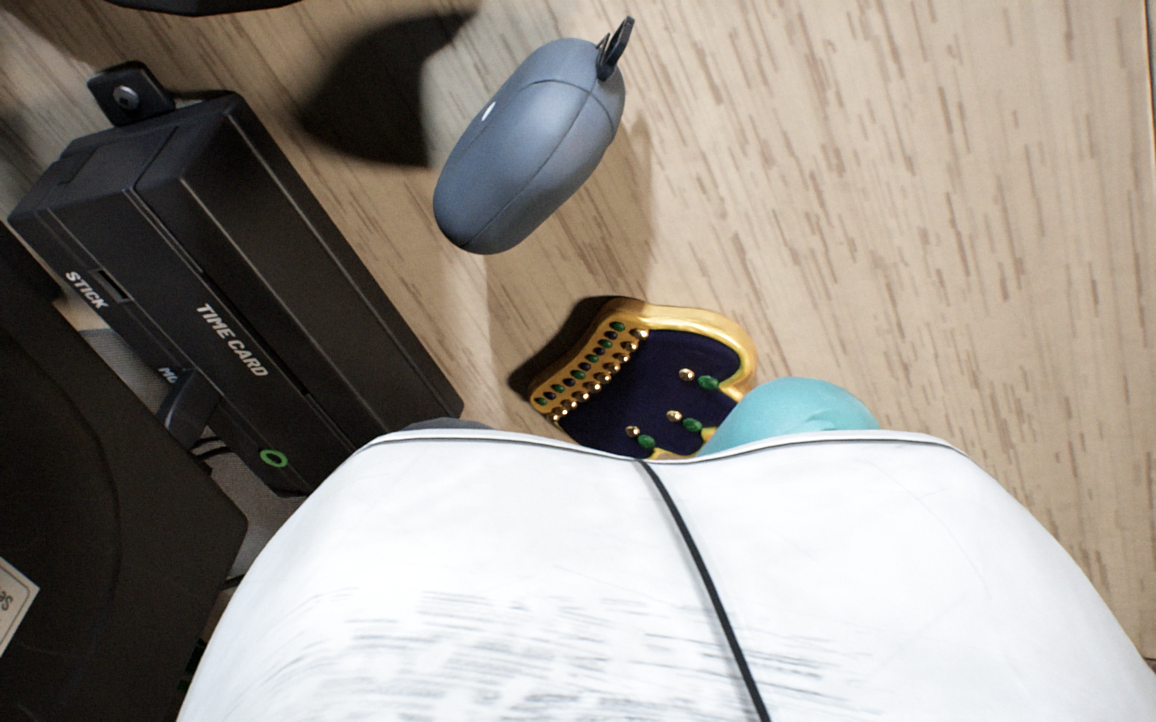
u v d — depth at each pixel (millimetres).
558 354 380
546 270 349
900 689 62
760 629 65
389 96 310
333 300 349
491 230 272
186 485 279
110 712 250
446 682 59
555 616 64
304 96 318
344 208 350
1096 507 373
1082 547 392
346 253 357
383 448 85
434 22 287
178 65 320
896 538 71
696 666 61
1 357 191
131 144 326
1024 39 252
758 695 60
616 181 314
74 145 347
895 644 64
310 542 76
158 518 269
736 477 80
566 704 57
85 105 342
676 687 59
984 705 61
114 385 259
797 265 322
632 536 72
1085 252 293
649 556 70
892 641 64
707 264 330
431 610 64
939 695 62
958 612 66
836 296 327
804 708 59
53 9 315
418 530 73
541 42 284
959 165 282
